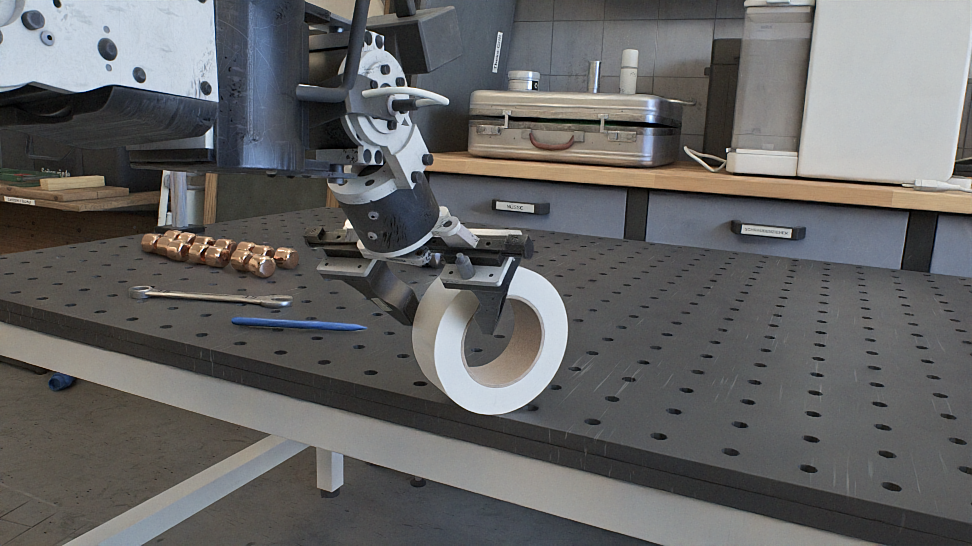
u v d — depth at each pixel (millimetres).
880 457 503
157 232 1263
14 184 2445
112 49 237
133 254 1081
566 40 2085
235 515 1688
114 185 2548
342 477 1804
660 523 517
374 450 621
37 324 788
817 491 456
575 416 554
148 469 1882
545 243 1322
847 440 529
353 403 610
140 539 1258
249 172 351
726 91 1696
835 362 708
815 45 1358
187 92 268
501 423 549
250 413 679
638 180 1448
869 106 1335
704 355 718
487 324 510
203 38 275
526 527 1690
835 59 1347
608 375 647
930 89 1289
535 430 537
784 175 1425
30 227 3169
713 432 535
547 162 1649
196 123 275
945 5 1259
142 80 249
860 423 561
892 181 1341
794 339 780
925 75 1289
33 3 215
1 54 206
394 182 426
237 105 309
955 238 1255
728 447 511
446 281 466
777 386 636
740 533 493
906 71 1301
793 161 1412
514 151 1653
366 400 603
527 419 545
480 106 1673
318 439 647
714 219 1426
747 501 477
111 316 763
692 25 1931
